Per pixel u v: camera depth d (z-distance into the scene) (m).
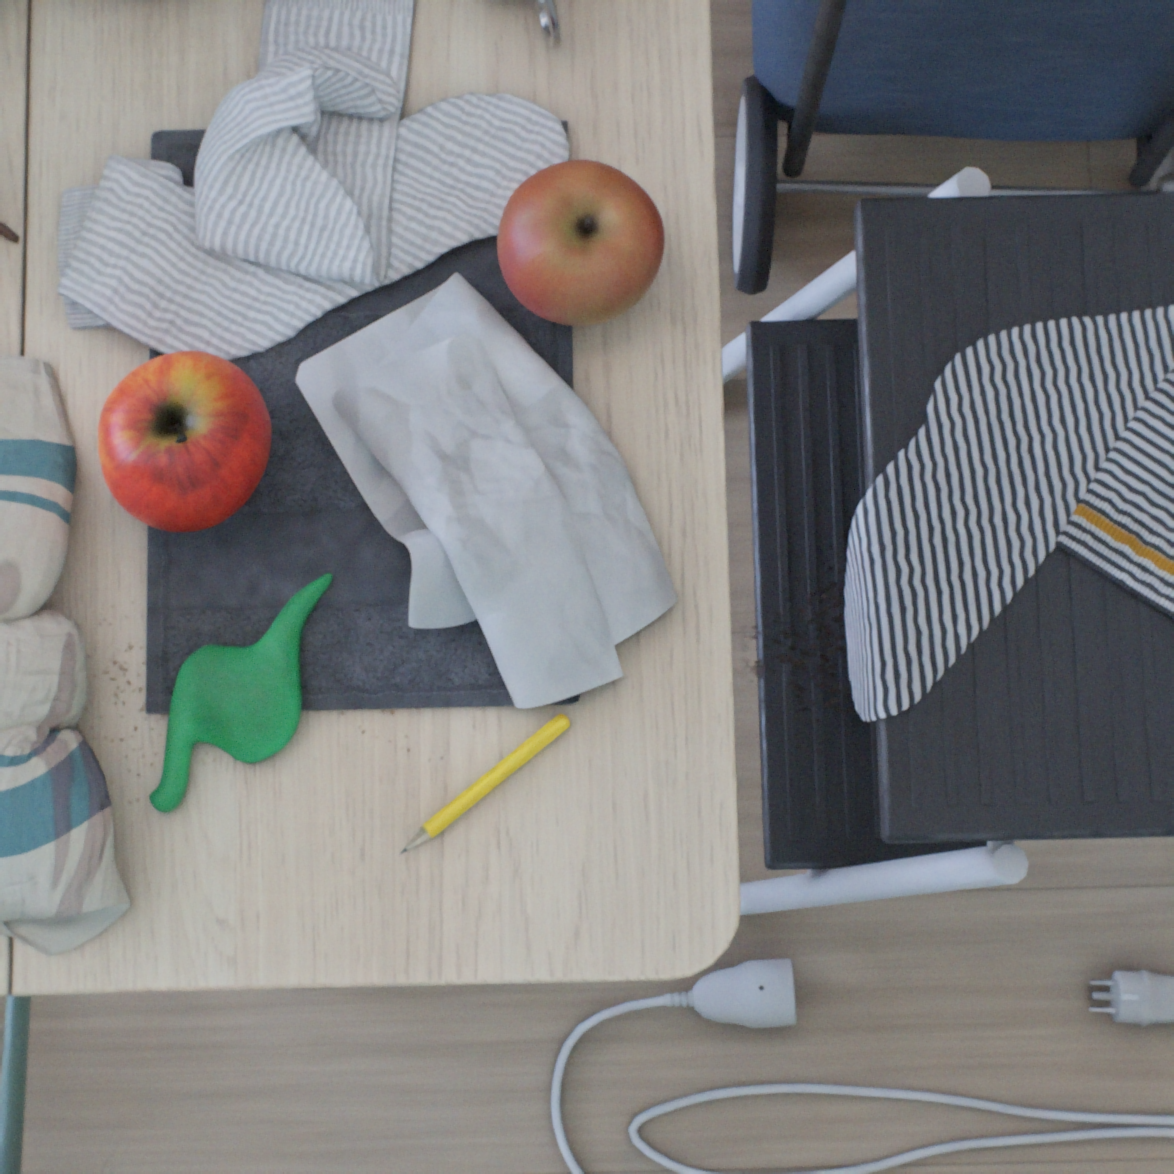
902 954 1.703
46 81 1.038
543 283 0.959
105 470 0.952
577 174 0.962
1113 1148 1.679
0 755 0.923
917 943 1.704
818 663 1.502
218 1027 1.694
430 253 1.012
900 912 1.708
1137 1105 1.684
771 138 1.647
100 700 0.990
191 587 0.994
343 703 0.985
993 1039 1.692
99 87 1.038
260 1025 1.694
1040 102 1.619
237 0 1.045
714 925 0.974
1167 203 1.311
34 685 0.935
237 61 1.040
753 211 1.650
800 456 1.527
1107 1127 1.681
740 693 1.736
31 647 0.942
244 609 0.992
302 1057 1.690
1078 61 1.550
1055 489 1.279
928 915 1.708
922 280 1.302
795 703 1.498
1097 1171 1.676
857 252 1.313
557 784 0.984
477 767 0.985
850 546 1.294
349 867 0.978
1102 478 1.278
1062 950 1.703
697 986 1.673
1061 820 1.251
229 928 0.973
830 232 1.799
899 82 1.595
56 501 0.975
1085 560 1.272
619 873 0.978
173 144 1.029
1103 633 1.269
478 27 1.043
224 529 0.999
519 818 0.982
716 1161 1.677
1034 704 1.262
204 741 0.979
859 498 1.522
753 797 1.723
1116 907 1.709
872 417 1.290
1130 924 1.707
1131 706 1.262
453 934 0.973
